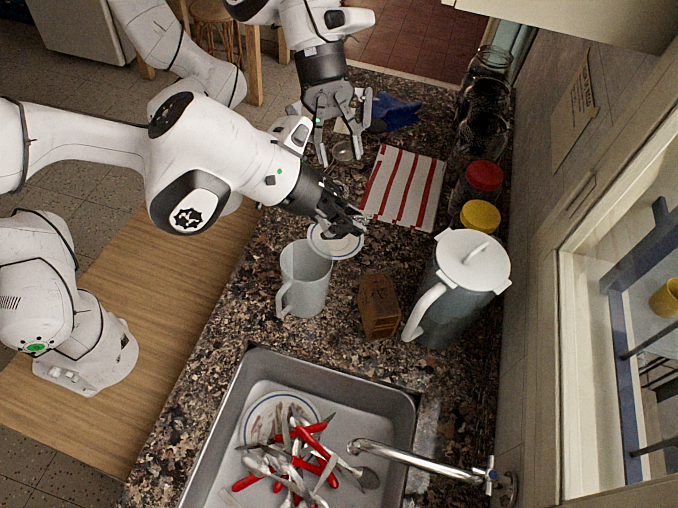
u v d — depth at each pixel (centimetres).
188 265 113.4
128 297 106.6
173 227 55.2
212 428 82.2
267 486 93.4
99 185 227.7
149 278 110.2
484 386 85.4
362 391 94.8
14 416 88.6
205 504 90.3
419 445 81.3
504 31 223.5
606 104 69.5
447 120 139.3
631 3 52.9
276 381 105.8
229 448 97.2
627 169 55.3
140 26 88.8
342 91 65.4
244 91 103.9
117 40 267.6
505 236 104.9
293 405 102.7
